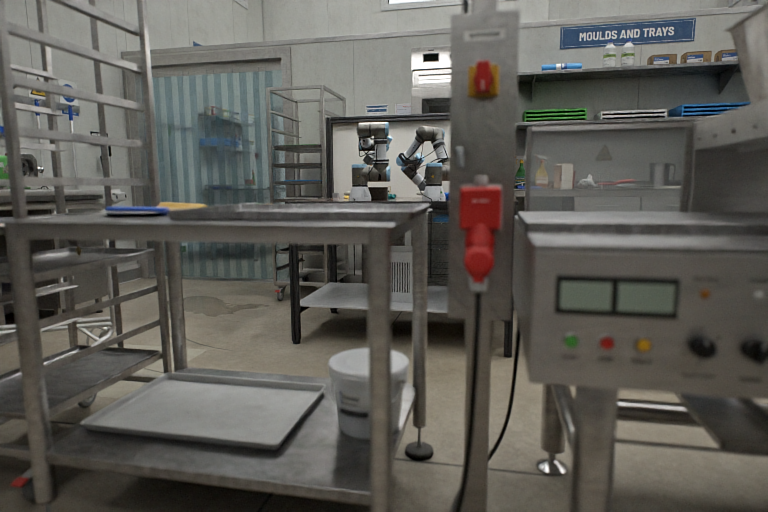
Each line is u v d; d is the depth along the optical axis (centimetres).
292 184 440.8
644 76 403.3
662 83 403.2
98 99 171.1
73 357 163.3
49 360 202.7
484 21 112.5
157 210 140.8
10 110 137.7
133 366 191.4
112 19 176.5
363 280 438.1
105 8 478.2
